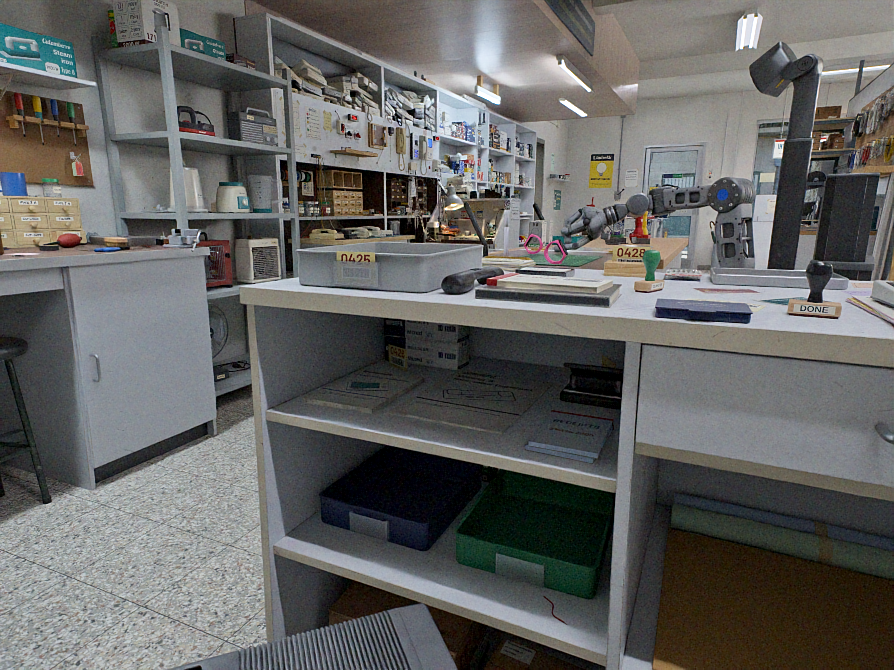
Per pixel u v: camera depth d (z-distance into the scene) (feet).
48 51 7.710
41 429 7.326
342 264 2.981
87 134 8.825
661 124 32.541
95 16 8.812
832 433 2.047
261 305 3.058
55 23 8.328
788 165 4.037
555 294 2.535
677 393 2.245
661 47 22.190
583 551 3.381
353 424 3.073
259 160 11.473
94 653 4.559
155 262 7.522
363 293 2.860
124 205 9.246
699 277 3.569
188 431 8.485
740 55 22.739
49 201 7.880
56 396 7.060
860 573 3.295
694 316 2.185
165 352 7.781
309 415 3.206
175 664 4.433
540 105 22.529
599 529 3.612
